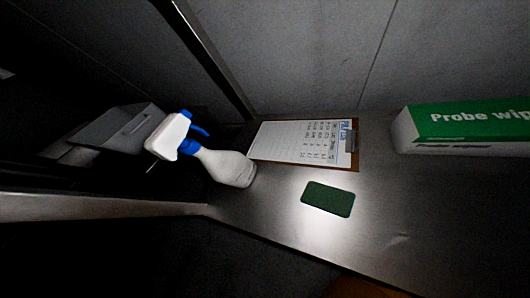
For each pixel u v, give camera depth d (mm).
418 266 209
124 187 938
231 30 352
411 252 220
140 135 490
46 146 1044
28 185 1002
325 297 349
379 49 321
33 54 631
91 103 1049
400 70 353
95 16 397
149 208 252
